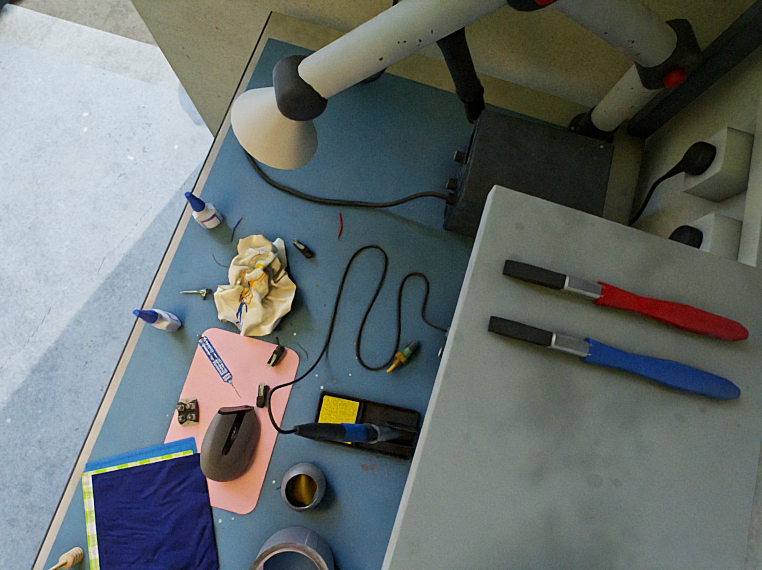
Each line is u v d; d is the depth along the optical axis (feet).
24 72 5.608
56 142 5.427
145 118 5.528
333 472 2.109
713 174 1.695
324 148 2.445
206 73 3.809
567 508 1.069
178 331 2.220
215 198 2.367
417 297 2.293
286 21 2.610
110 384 2.168
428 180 2.426
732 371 1.149
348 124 2.479
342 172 2.419
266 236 2.333
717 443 1.111
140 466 2.071
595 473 1.087
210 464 1.907
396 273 2.315
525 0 1.313
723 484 1.091
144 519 2.026
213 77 3.836
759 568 1.208
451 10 1.345
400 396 2.190
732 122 1.921
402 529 1.048
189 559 1.999
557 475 1.084
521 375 1.130
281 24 2.604
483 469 1.081
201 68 3.757
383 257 2.330
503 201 1.224
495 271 1.183
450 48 1.804
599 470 1.089
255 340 2.217
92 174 5.357
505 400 1.116
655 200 2.354
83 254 5.155
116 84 5.611
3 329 4.952
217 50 3.441
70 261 5.133
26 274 5.086
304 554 2.033
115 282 5.101
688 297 1.186
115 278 5.110
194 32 3.311
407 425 2.141
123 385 2.159
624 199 2.448
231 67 3.606
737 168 1.661
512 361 1.136
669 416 1.121
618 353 1.111
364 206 2.367
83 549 2.007
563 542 1.053
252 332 2.204
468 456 1.086
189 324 2.228
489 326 1.127
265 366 2.193
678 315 1.129
